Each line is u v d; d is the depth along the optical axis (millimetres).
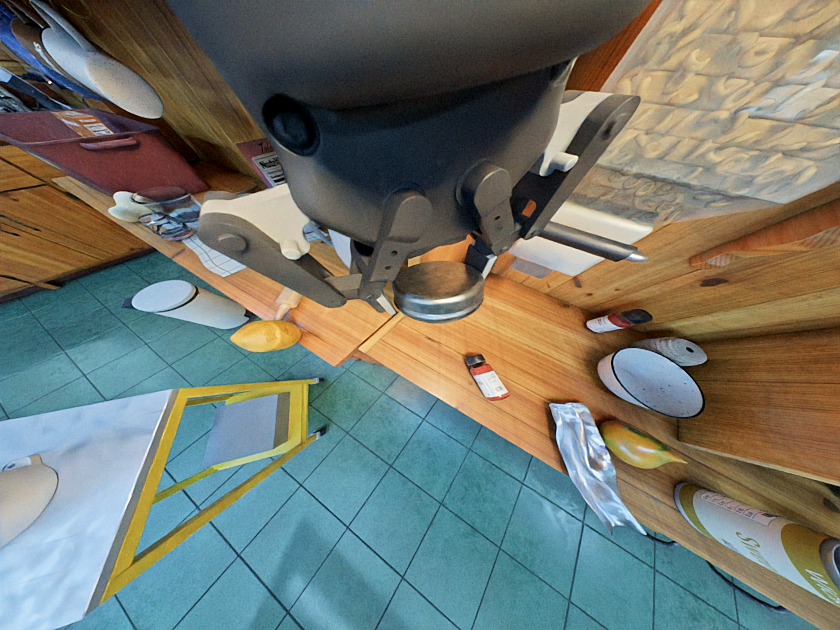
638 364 360
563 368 364
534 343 393
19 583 242
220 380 1058
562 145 60
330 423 972
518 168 56
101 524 275
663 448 249
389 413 1016
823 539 180
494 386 297
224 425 703
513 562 742
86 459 314
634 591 719
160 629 612
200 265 461
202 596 653
